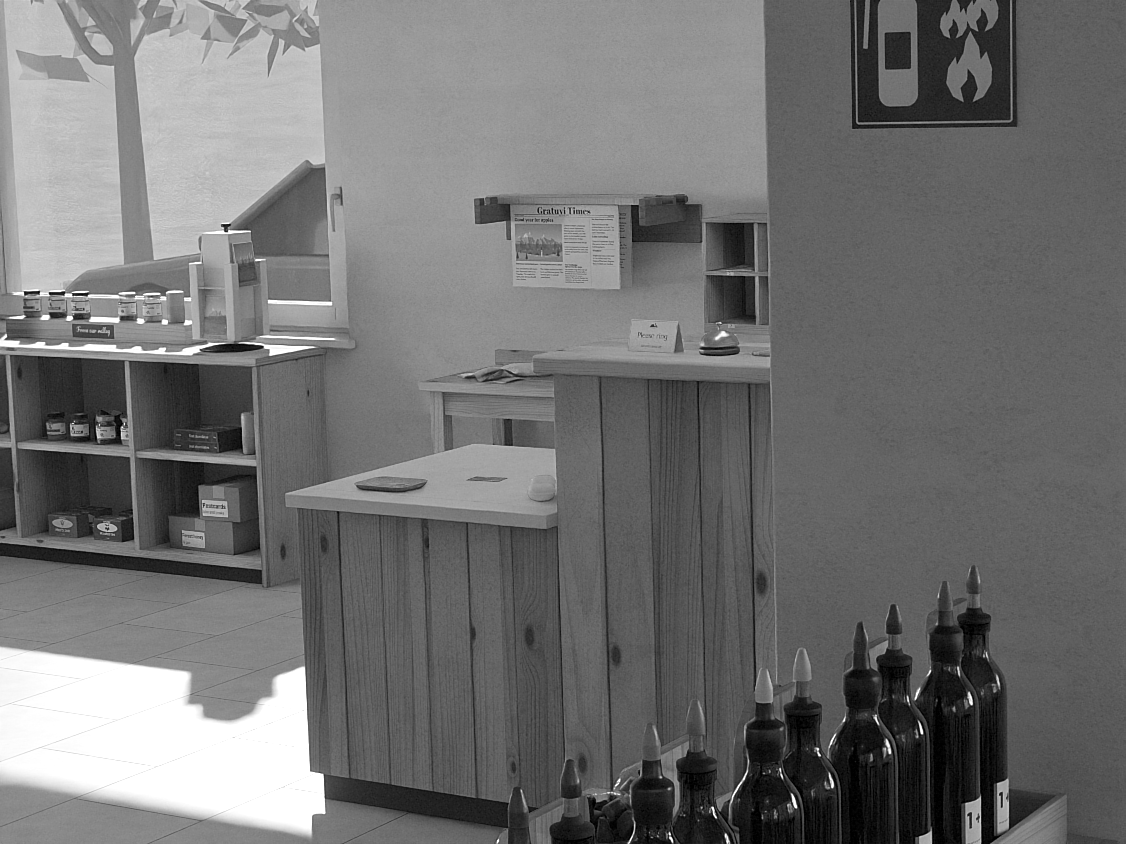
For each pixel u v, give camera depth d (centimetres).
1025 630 251.7
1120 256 241.0
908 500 256.6
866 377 257.2
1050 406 247.0
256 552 853.7
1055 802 237.1
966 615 228.1
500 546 553.1
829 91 255.0
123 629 780.6
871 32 251.3
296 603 810.4
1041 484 248.6
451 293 825.5
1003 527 251.4
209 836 567.3
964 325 250.6
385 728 577.6
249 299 850.1
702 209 770.8
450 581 561.5
